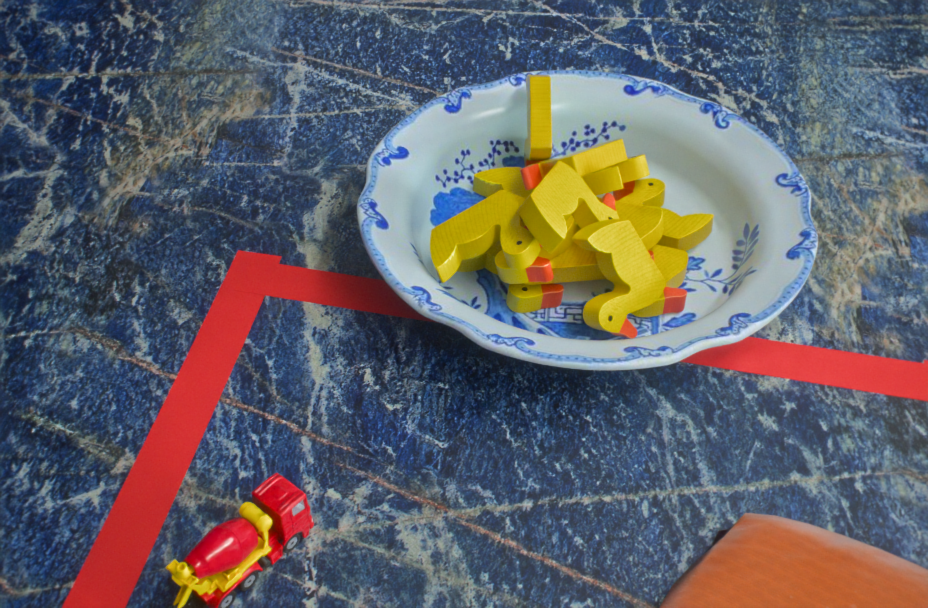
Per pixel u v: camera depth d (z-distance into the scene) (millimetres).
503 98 837
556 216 685
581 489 657
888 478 667
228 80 939
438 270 702
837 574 596
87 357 724
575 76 850
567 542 632
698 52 976
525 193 800
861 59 968
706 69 958
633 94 840
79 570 618
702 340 662
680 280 753
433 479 661
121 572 617
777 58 969
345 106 917
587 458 673
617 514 646
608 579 617
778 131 899
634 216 754
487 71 954
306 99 922
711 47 981
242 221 817
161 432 683
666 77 950
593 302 699
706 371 722
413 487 657
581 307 745
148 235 805
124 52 963
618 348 663
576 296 752
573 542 632
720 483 662
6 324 743
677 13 1018
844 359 731
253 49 971
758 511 649
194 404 698
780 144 887
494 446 678
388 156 781
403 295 685
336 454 672
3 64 946
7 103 909
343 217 822
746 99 928
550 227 677
